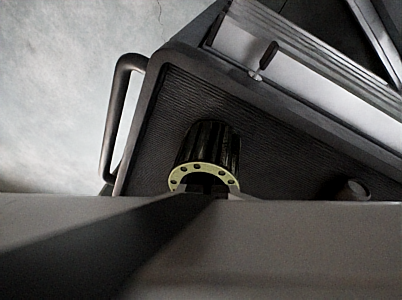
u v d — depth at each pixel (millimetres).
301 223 54
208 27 291
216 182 231
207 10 372
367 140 249
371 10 786
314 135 204
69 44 1227
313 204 66
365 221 55
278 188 278
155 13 1051
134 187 331
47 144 1849
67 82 1400
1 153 2063
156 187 321
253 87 192
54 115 1612
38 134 1784
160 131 250
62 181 2195
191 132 217
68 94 1462
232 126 229
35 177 2239
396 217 57
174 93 215
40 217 55
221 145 200
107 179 470
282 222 54
